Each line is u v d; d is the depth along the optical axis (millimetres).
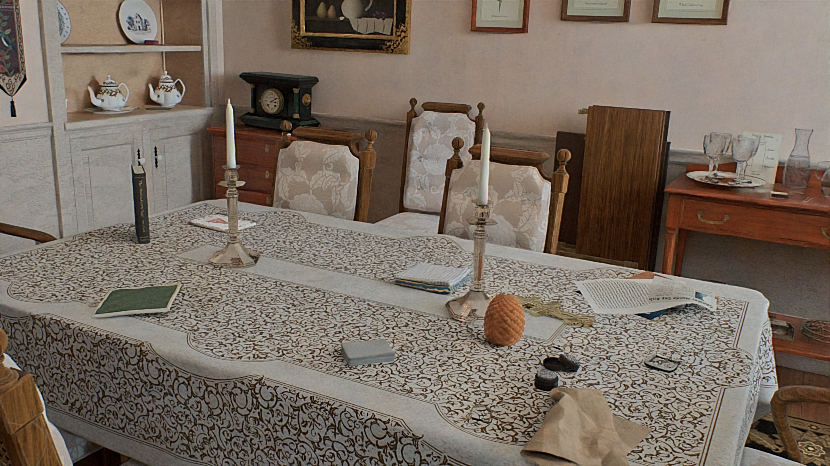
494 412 1205
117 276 1781
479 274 1601
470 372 1343
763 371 1815
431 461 1131
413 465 1149
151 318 1537
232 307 1612
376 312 1612
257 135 3891
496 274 1891
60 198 3474
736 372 1368
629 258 3199
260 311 1595
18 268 1814
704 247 3273
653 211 3167
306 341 1451
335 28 3908
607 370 1370
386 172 3968
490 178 2196
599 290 1772
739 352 1459
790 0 2915
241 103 4337
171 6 4226
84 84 3896
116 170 3759
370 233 2229
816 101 2947
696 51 3116
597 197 3201
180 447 1409
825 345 2836
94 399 1504
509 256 2048
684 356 1441
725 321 1628
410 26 3710
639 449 1111
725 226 2803
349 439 1199
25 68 3243
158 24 4268
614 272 1934
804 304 3130
